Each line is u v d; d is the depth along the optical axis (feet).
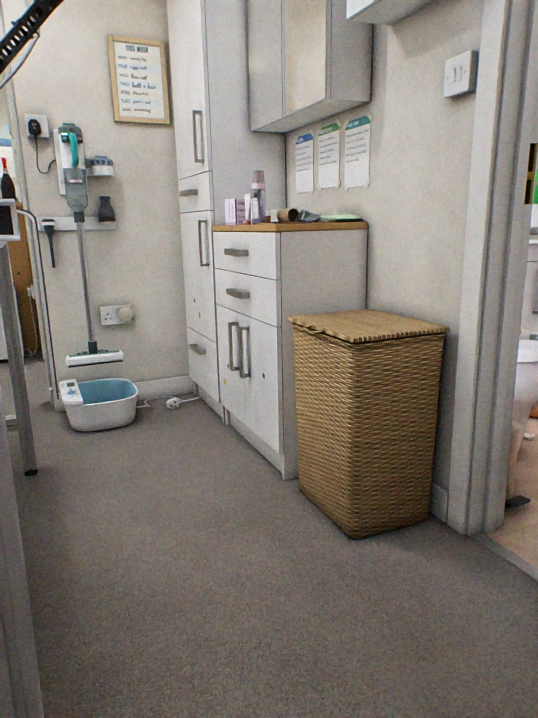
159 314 8.957
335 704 3.305
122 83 7.979
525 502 5.340
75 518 5.451
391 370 4.648
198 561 4.702
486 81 4.178
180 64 7.611
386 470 4.890
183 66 7.497
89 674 3.570
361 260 5.912
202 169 7.269
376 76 5.465
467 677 3.484
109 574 4.564
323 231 5.654
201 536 5.075
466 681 3.455
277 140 7.350
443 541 4.921
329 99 5.425
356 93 5.493
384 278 5.708
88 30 7.717
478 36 4.271
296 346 5.440
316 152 6.697
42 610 4.169
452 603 4.136
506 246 4.435
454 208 4.685
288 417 5.967
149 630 3.929
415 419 4.886
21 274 12.454
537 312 8.008
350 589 4.306
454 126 4.587
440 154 4.769
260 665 3.598
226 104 6.982
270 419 6.126
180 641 3.818
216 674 3.537
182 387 9.340
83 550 4.911
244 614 4.059
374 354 4.537
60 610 4.162
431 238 4.987
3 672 2.173
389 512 5.023
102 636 3.888
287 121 6.516
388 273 5.636
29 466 6.421
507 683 3.440
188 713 3.269
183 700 3.357
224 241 6.851
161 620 4.022
